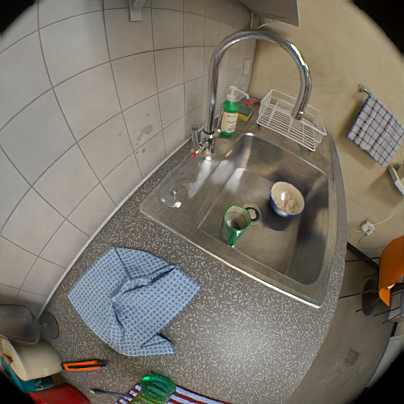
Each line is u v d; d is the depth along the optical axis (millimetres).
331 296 232
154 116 318
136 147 322
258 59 611
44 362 82
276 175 599
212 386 151
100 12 70
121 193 350
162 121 350
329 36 234
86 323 206
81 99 158
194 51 280
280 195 581
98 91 174
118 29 118
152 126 331
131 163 334
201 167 432
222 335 218
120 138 270
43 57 64
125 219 345
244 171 665
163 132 377
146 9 114
